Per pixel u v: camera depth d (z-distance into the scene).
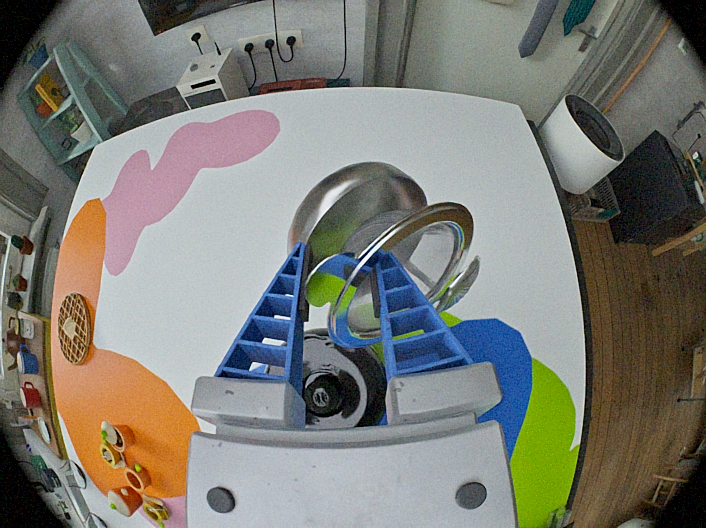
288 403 0.058
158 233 0.443
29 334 0.378
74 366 0.348
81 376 0.344
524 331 0.404
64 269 0.413
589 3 0.386
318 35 0.781
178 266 0.425
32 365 0.348
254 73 0.926
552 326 0.405
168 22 0.502
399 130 0.513
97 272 0.416
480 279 0.429
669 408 0.973
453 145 0.507
